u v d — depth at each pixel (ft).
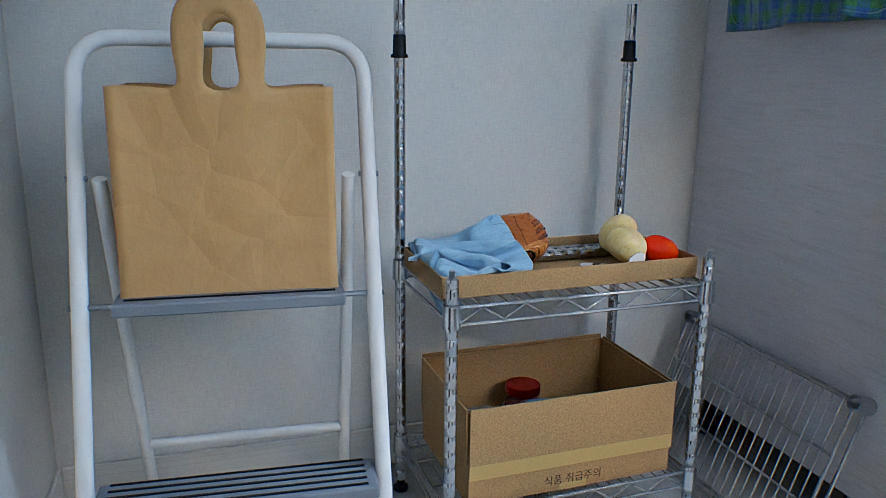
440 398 4.105
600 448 4.005
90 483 3.141
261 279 3.362
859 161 3.825
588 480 4.042
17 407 3.598
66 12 3.839
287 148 3.263
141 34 3.290
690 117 5.047
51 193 4.007
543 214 4.888
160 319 4.322
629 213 5.075
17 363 3.644
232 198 3.246
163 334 4.346
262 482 3.284
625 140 4.589
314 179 3.313
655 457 4.160
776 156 4.387
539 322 5.060
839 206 3.965
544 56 4.647
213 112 3.142
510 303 3.588
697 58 4.962
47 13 3.815
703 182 5.057
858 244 3.861
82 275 3.182
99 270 4.165
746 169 4.641
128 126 3.090
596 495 4.602
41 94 3.889
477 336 4.947
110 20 3.905
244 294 3.296
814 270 4.157
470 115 4.592
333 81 4.307
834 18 3.669
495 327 4.971
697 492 4.648
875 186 3.741
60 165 3.989
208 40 3.354
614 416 3.989
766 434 4.237
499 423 3.763
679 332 5.419
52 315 4.146
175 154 3.162
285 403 4.659
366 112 3.488
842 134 3.918
